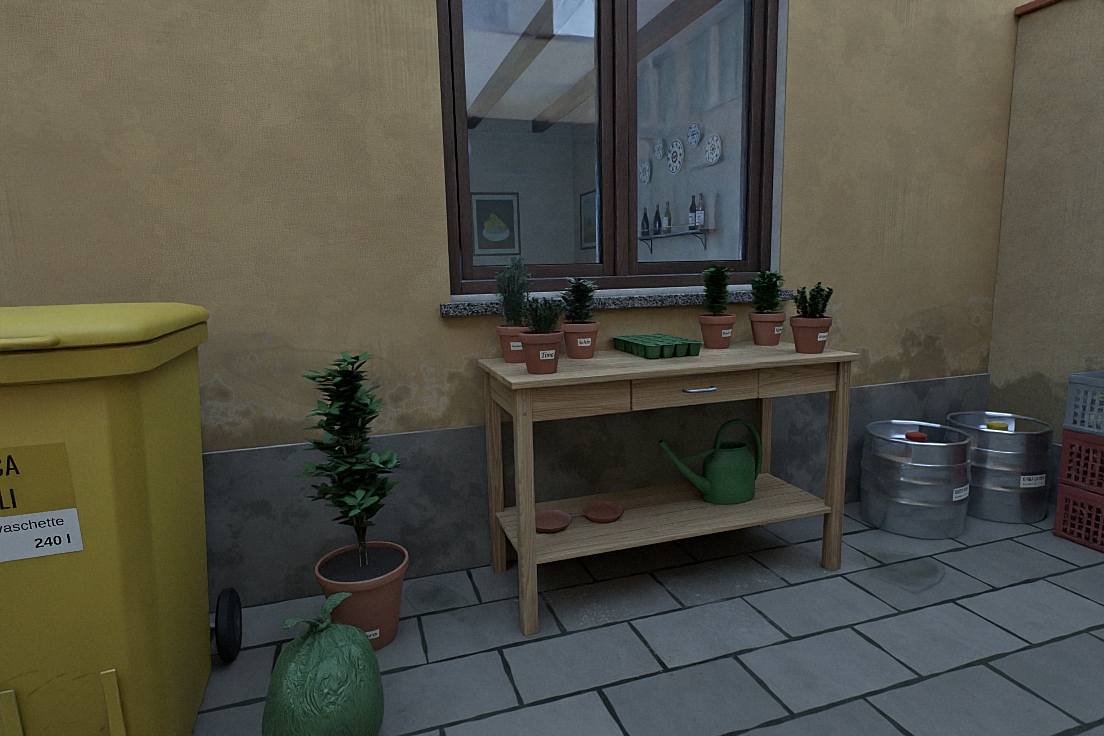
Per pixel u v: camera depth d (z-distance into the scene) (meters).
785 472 2.706
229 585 2.052
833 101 2.538
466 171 2.199
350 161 2.002
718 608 1.996
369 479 1.773
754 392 2.019
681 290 2.510
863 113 2.592
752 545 2.437
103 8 1.747
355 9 1.945
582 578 2.211
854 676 1.652
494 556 2.246
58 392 1.070
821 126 2.537
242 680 1.699
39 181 1.757
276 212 1.956
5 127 1.716
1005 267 2.905
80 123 1.768
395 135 2.034
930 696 1.569
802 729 1.469
